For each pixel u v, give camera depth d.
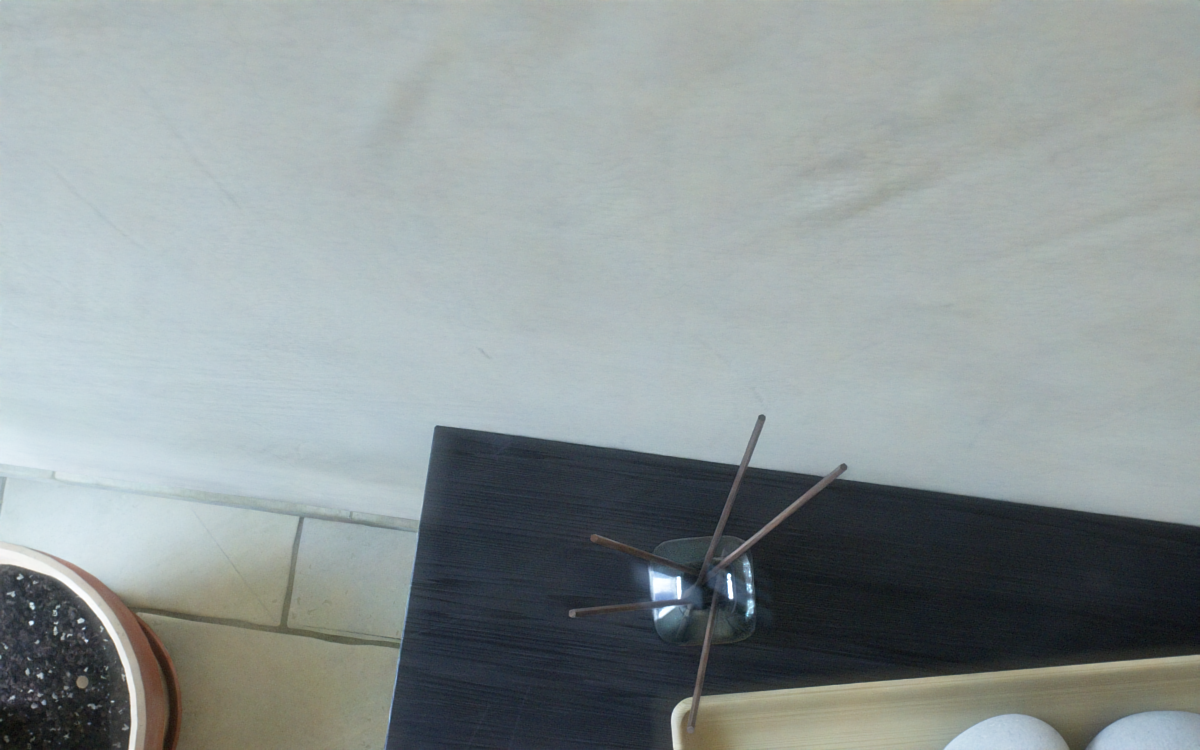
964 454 0.693
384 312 0.550
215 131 0.361
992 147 0.301
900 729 0.800
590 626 0.825
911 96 0.281
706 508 0.833
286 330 0.615
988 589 0.825
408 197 0.395
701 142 0.322
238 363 0.721
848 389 0.575
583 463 0.838
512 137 0.336
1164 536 0.828
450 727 0.818
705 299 0.462
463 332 0.568
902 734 0.800
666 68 0.284
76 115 0.364
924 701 0.797
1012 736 0.758
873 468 0.780
